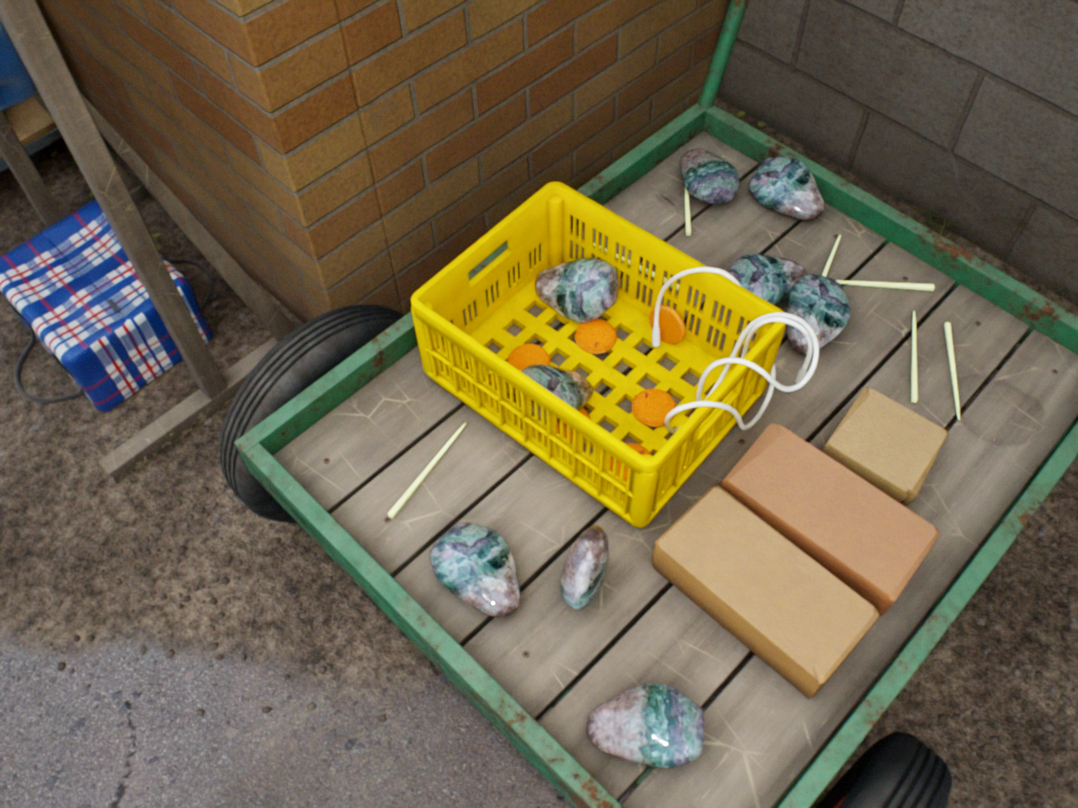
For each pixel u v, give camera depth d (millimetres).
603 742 1027
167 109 1673
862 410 1226
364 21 1352
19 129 2017
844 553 1111
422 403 1323
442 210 1762
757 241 1490
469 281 1307
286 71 1304
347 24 1333
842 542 1120
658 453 1072
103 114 2046
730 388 1140
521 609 1147
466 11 1492
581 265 1348
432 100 1560
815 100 2057
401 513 1225
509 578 1131
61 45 1950
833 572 1131
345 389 1320
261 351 1798
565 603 1151
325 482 1253
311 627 1518
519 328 1396
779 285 1380
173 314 1540
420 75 1504
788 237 1494
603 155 2069
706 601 1113
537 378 1226
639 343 1373
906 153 1967
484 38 1562
